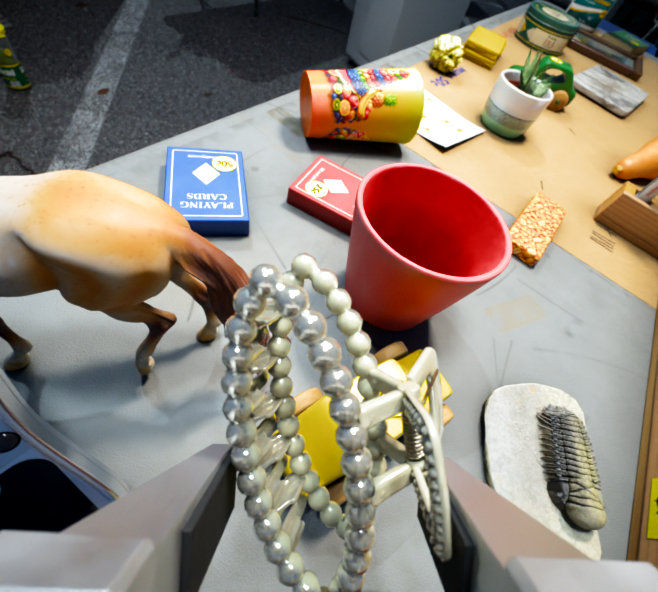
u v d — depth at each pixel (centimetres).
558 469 22.1
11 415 13.6
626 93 72.3
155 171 31.1
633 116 70.2
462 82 58.9
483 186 42.6
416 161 42.2
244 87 175.9
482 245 24.5
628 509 24.3
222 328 24.5
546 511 21.5
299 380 23.7
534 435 24.1
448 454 23.4
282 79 189.2
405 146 43.4
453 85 57.3
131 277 13.5
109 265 12.8
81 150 127.1
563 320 33.1
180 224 15.0
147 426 20.1
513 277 34.8
